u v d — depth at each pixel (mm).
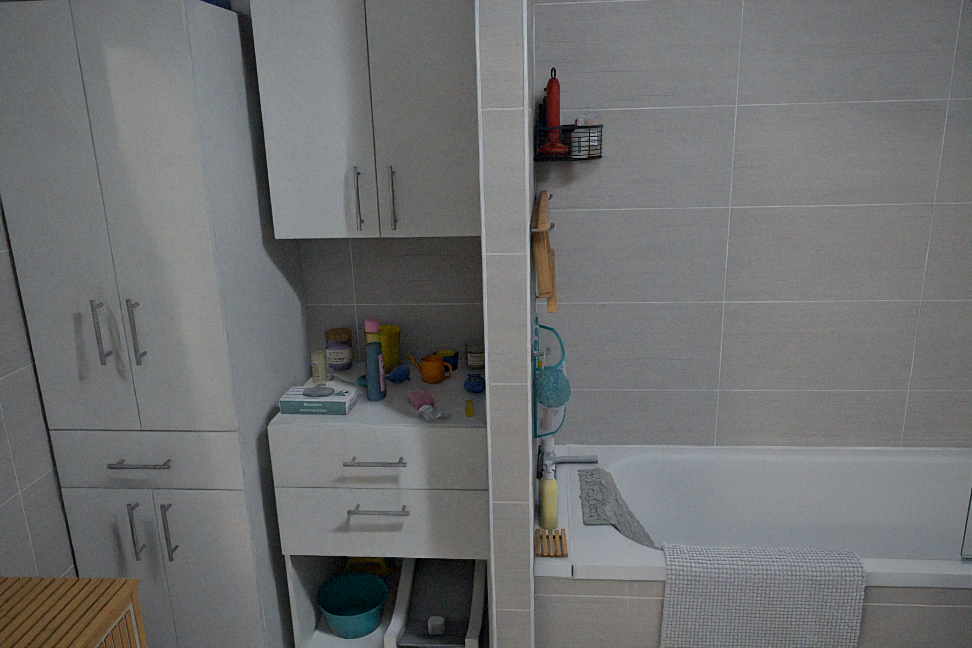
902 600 1810
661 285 2345
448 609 2318
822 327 2340
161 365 1878
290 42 1884
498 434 1707
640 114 2208
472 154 1924
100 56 1677
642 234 2305
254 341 2029
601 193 2281
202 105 1730
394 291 2423
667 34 2141
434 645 2129
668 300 2356
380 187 1967
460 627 2260
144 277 1816
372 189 1971
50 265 1828
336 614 2387
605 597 1877
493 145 1528
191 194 1749
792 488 2413
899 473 2375
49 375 1912
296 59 1894
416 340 2463
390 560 2680
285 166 1973
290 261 2314
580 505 2133
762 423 2444
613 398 2463
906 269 2269
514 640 1859
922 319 2307
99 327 1823
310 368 2504
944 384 2358
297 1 1855
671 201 2270
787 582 1794
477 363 2346
